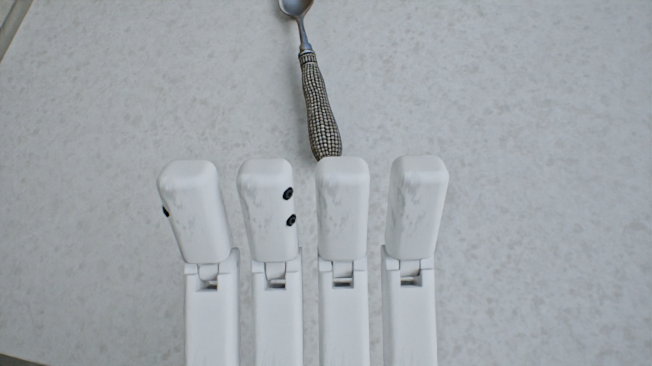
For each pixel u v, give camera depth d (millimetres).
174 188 94
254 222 100
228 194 283
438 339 226
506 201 245
